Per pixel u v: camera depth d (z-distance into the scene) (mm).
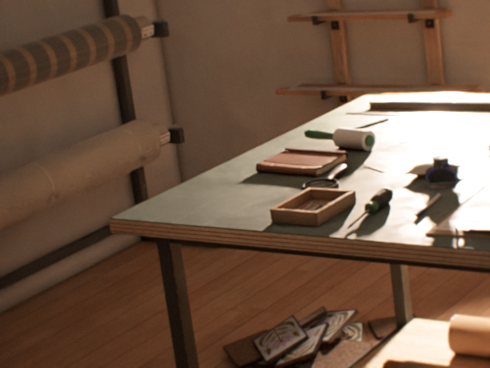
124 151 5341
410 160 3248
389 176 3138
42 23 5382
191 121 6024
